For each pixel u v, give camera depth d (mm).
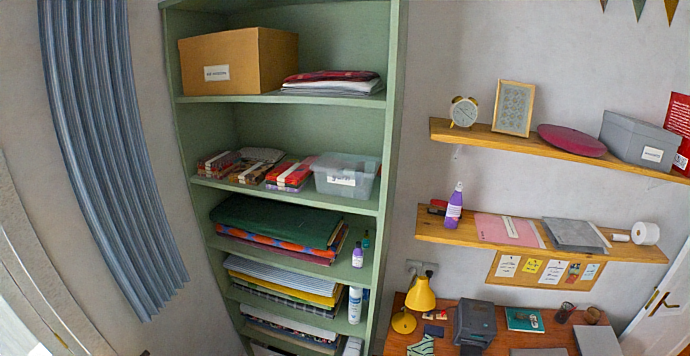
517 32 779
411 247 1268
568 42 728
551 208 993
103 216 595
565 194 950
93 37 470
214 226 1156
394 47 594
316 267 1011
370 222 1236
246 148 1189
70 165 484
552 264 1078
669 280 721
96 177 555
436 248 1232
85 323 542
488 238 912
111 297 665
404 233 1246
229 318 1370
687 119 533
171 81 809
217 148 1119
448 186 1093
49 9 324
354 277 967
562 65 770
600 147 613
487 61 856
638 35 602
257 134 1210
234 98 771
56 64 389
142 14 652
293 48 926
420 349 1049
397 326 1151
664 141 550
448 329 1139
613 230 905
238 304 1388
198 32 874
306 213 1105
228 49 737
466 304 1107
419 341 1090
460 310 1093
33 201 418
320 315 1156
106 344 606
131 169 691
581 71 751
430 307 885
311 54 994
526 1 722
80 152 510
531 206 1018
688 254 646
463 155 1023
